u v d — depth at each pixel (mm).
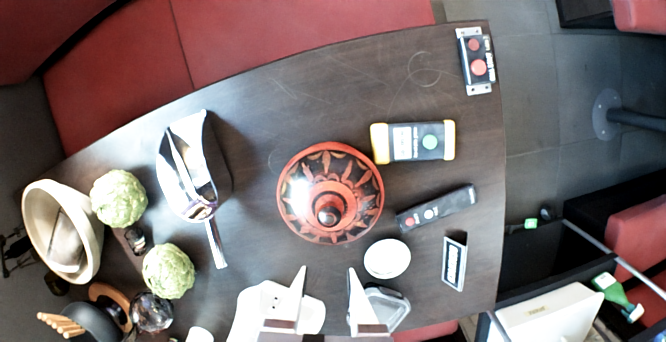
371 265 547
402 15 589
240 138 477
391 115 441
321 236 425
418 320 621
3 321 471
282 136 471
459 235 520
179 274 524
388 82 419
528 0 823
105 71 690
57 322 434
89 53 662
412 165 472
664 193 744
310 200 393
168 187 450
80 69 685
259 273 595
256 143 479
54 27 462
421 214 485
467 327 1264
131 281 657
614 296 642
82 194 528
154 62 677
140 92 715
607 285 688
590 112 975
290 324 168
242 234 557
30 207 468
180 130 477
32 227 485
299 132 466
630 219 748
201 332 689
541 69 945
